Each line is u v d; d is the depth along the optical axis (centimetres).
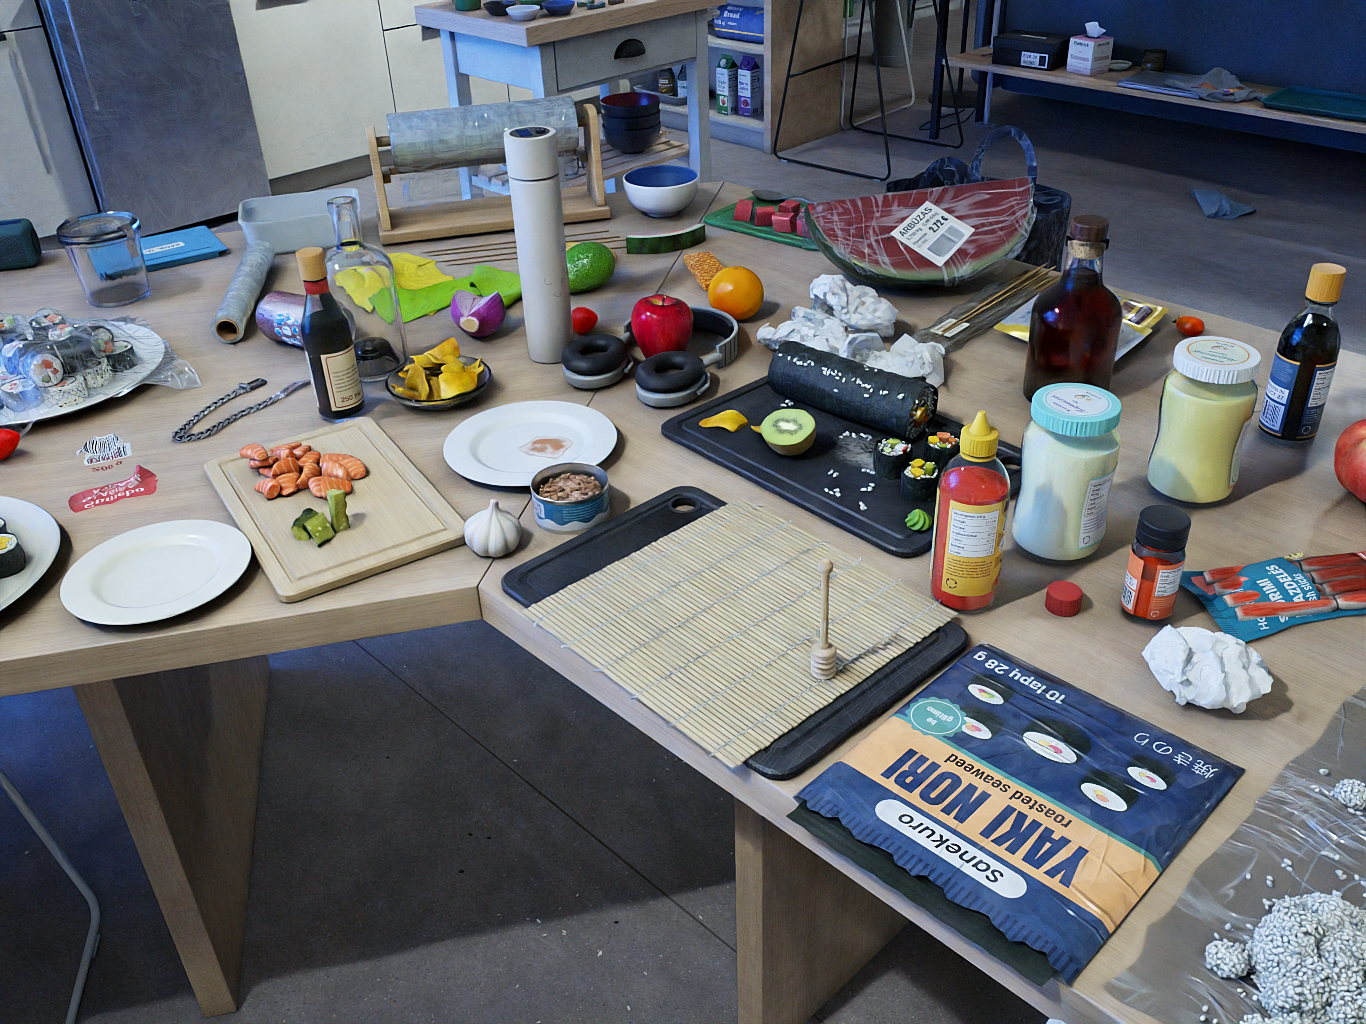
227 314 158.2
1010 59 469.7
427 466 130.8
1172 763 88.3
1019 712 93.4
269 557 114.6
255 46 426.9
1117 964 75.3
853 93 507.2
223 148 424.8
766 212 189.0
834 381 132.9
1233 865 81.5
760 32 478.3
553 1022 158.5
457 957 167.5
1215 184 441.6
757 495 123.7
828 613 94.6
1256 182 442.1
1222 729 92.6
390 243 189.8
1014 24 497.7
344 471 125.8
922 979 162.2
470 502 124.2
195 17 402.3
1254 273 368.4
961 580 103.6
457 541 117.0
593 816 188.9
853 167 472.9
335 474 125.7
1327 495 120.3
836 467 126.2
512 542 115.0
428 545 115.6
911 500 120.1
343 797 194.1
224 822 169.6
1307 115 398.2
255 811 190.7
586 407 137.9
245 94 423.3
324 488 122.1
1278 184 439.4
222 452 134.9
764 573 110.0
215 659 109.4
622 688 99.7
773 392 141.2
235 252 190.1
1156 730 91.3
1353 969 70.0
